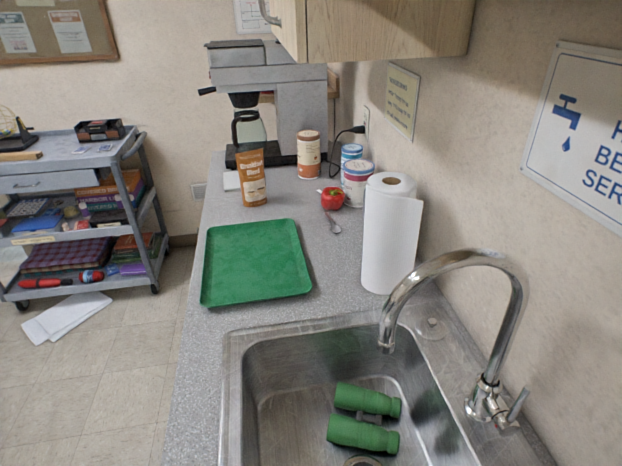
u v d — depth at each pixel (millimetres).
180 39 2028
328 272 998
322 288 946
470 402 653
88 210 2143
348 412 848
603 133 444
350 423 772
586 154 470
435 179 893
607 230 458
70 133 2128
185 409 680
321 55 666
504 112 621
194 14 1978
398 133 1091
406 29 666
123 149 1894
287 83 1418
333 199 1225
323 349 854
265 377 863
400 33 668
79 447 1530
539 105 539
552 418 589
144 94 2142
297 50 656
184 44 2043
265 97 1705
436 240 923
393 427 817
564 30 487
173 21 1979
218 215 1265
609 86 430
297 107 1471
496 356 579
